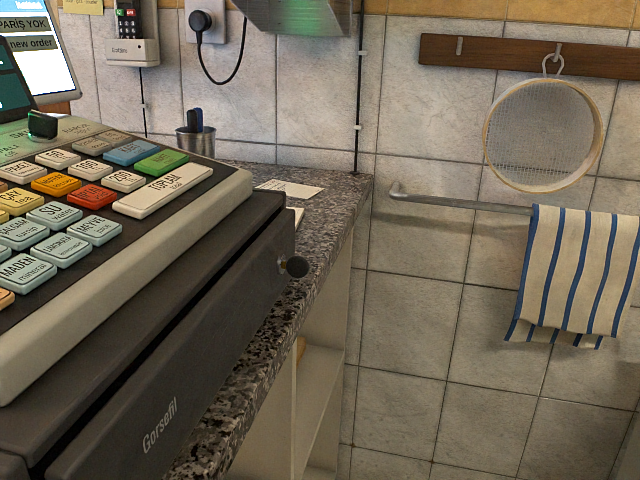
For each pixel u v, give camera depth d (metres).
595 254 0.920
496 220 1.034
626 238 0.899
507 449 1.244
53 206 0.363
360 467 1.380
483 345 1.150
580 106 0.916
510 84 0.931
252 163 1.096
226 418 0.405
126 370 0.415
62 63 0.841
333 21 0.958
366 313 1.190
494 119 0.927
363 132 1.031
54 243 0.322
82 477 0.241
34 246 0.317
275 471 0.807
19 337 0.255
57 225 0.345
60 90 0.833
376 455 1.350
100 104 1.147
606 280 0.935
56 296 0.291
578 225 0.909
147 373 0.301
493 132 0.971
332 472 1.379
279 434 0.773
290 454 0.784
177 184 0.448
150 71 1.089
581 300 0.958
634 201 0.955
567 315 0.977
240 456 0.813
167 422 0.324
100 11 1.061
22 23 0.784
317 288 0.644
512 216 1.023
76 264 0.321
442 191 1.038
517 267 1.061
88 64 1.117
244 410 0.419
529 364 1.140
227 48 1.031
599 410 1.142
